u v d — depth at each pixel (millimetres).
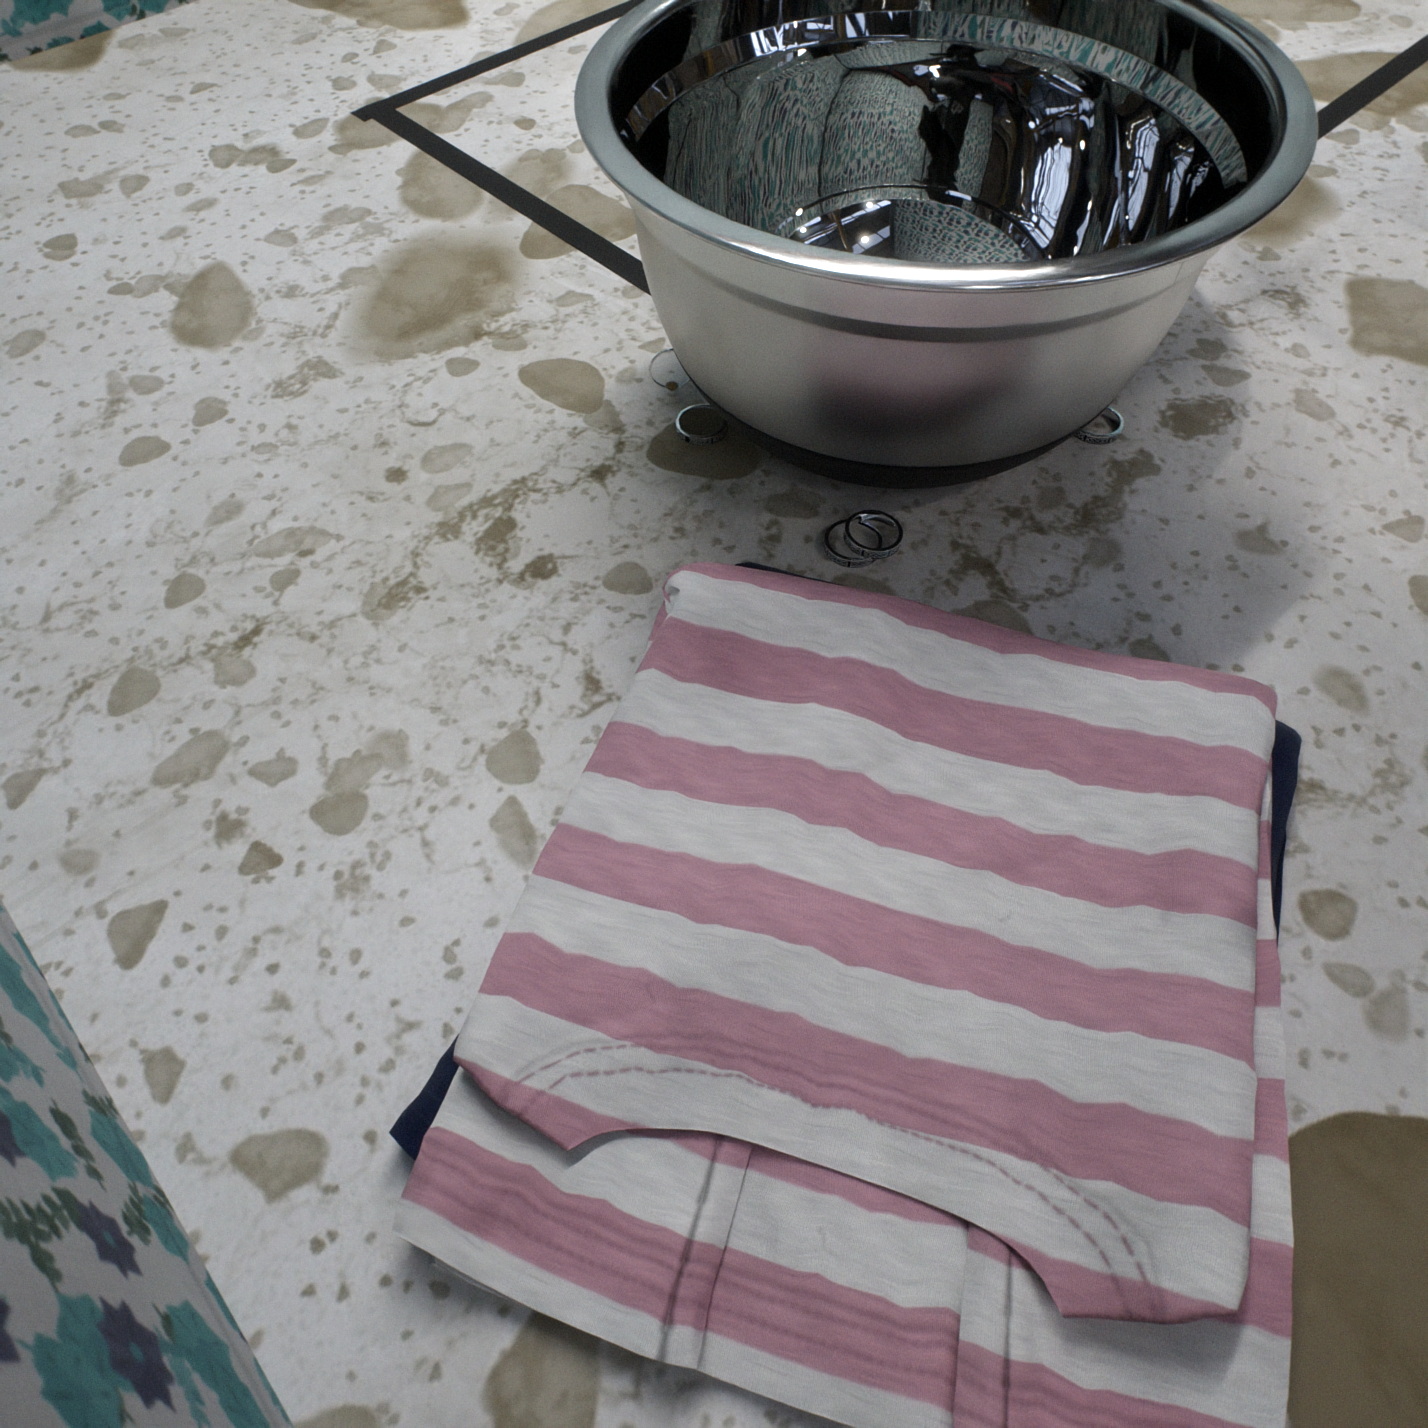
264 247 502
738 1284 235
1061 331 290
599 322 458
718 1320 231
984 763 298
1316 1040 268
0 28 617
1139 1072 240
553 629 356
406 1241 246
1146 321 306
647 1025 259
